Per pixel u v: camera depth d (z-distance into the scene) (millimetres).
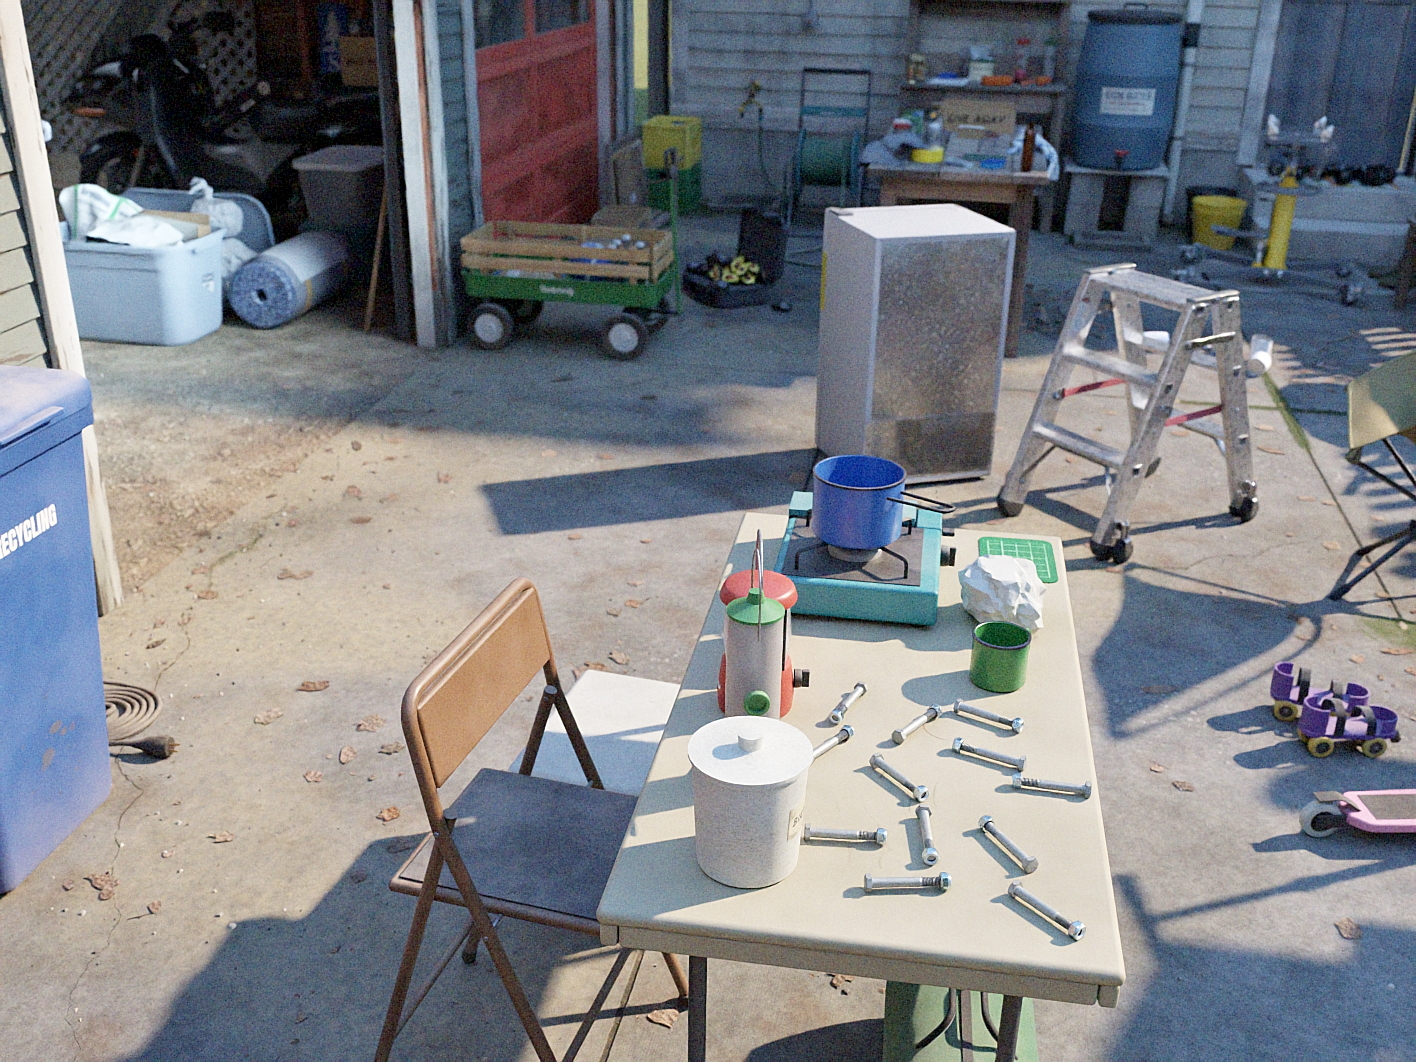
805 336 6397
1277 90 8512
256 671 3543
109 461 4837
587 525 4410
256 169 7738
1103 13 7991
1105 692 3516
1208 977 2578
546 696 2281
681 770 1887
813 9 8797
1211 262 7883
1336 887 2824
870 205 8512
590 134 8503
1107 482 4224
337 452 4957
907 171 5815
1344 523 4522
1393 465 5009
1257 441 5215
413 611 3856
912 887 1669
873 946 1579
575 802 2267
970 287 4504
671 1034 2426
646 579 4063
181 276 5949
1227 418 4335
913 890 1664
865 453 4631
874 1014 2478
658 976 2557
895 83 8883
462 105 6099
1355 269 7795
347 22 9016
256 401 5450
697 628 3792
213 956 2587
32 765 2704
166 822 2959
